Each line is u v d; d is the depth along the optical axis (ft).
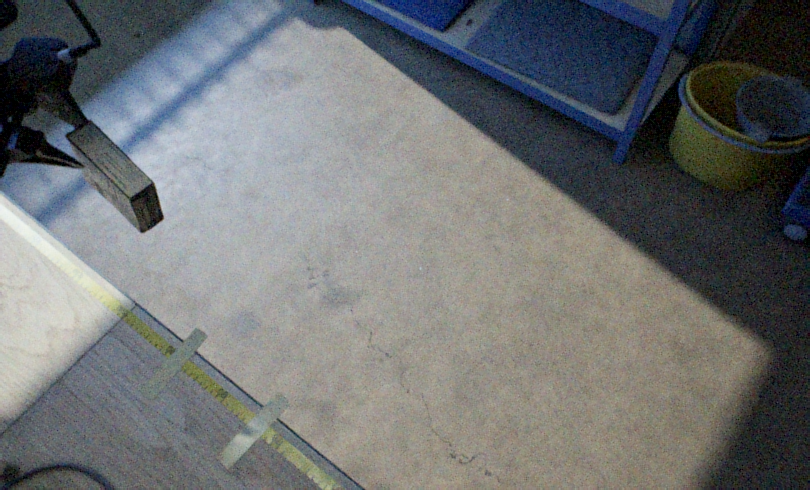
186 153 6.964
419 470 5.266
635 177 6.585
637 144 6.788
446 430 5.415
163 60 7.662
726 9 6.167
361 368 5.708
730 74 6.236
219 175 6.803
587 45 6.796
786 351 5.632
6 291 3.015
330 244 6.340
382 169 6.758
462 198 6.543
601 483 5.162
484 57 6.855
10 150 2.042
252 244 6.375
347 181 6.701
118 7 8.149
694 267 6.063
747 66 6.137
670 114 6.967
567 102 6.508
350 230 6.409
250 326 5.947
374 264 6.212
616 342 5.733
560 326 5.828
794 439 5.269
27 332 2.908
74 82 7.543
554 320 5.858
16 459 2.634
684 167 6.563
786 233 6.092
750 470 5.165
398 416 5.488
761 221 6.277
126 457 2.620
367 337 5.849
